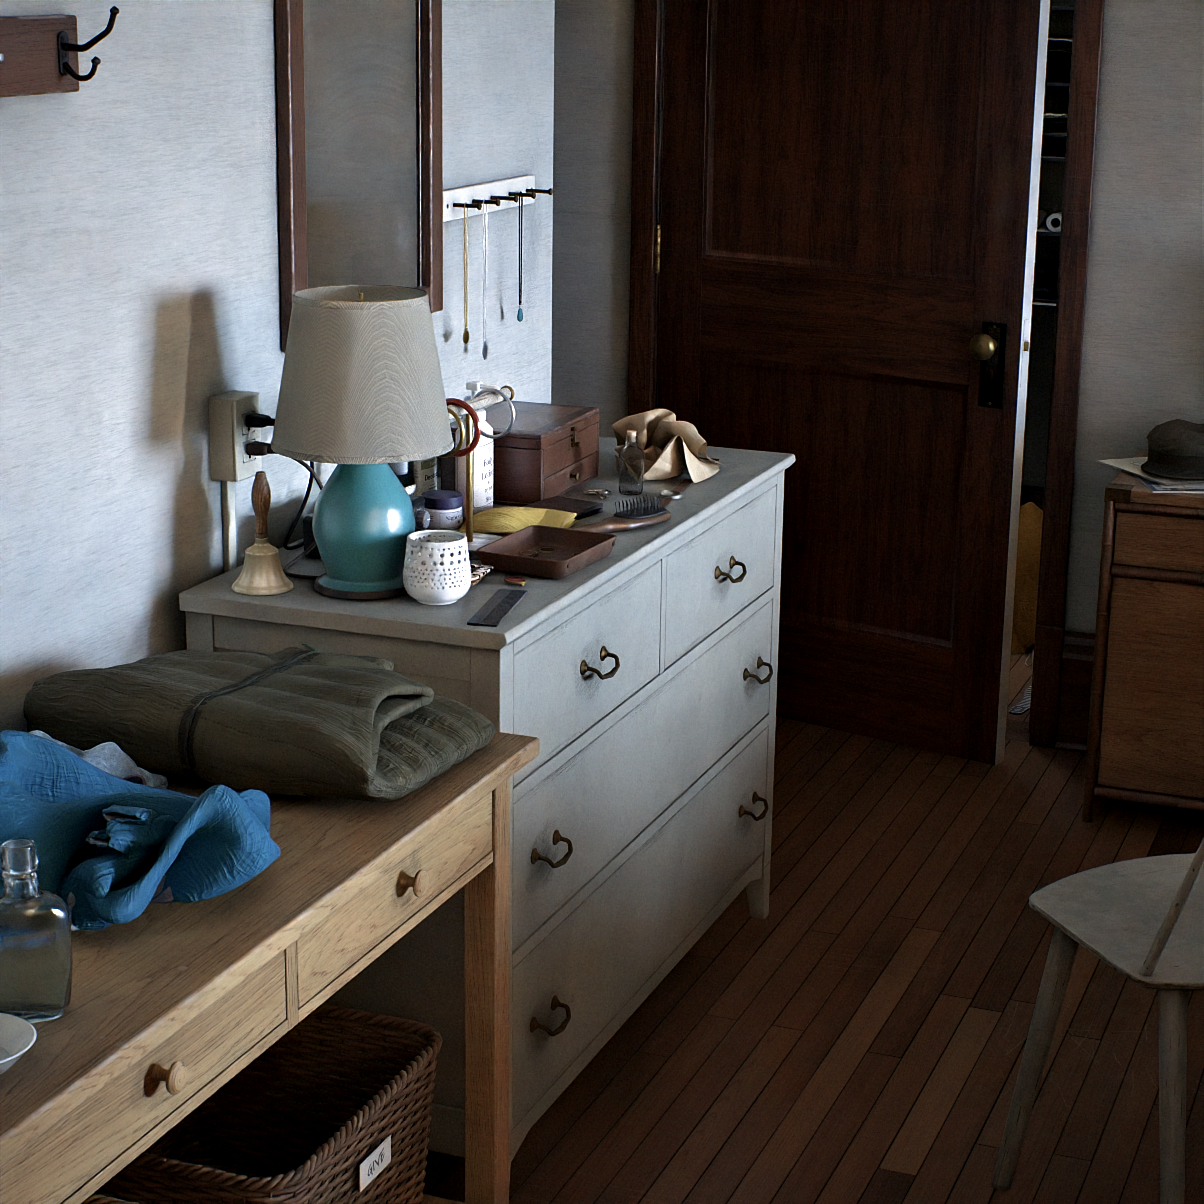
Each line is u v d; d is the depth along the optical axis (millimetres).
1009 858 4534
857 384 5056
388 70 3510
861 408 5062
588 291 5358
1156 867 3265
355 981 3145
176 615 3134
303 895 2333
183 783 2649
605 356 5382
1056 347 4974
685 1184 3290
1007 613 4956
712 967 4016
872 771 5022
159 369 3026
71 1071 1951
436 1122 3145
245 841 2251
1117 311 4927
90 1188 2033
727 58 5078
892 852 4557
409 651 2982
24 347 2741
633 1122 3467
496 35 3894
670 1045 3720
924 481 5007
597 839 3346
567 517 3467
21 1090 1916
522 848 3077
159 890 2256
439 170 3691
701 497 3682
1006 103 4698
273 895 2332
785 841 4608
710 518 3671
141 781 2566
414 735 2689
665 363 5327
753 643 3971
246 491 3275
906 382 4977
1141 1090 3588
